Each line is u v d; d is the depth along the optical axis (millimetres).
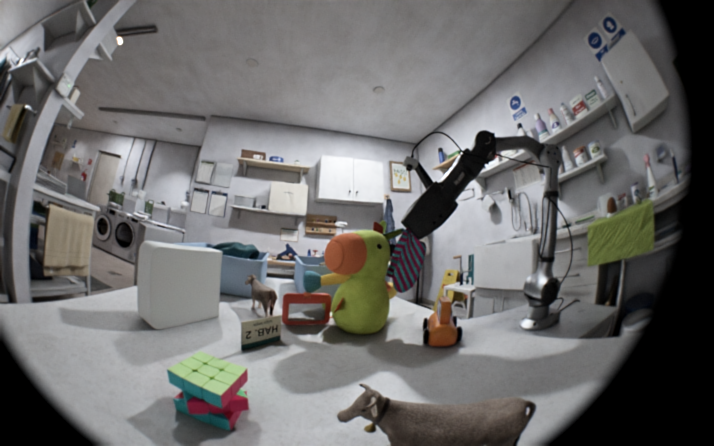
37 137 436
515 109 1573
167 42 1668
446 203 423
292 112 2877
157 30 1500
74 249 683
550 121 1064
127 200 2872
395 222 2905
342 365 208
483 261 1193
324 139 3201
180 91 2444
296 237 2592
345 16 1506
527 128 1423
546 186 354
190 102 2688
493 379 92
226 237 2422
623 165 396
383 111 2713
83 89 2115
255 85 2371
